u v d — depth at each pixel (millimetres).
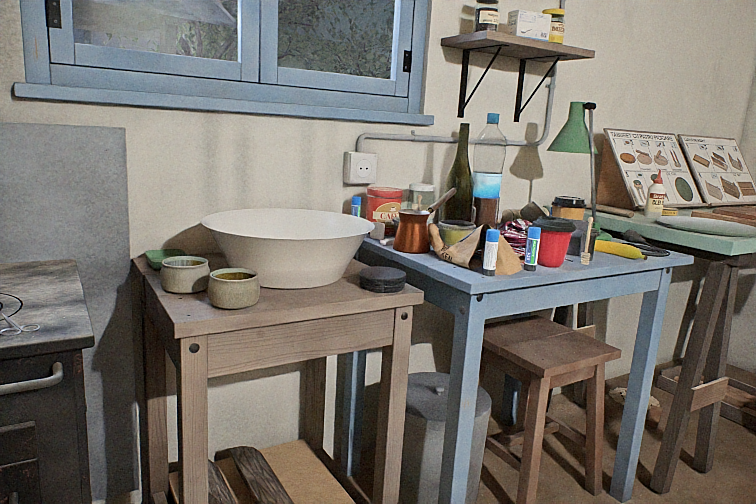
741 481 1740
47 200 1147
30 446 719
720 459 1856
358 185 1561
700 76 2303
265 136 1390
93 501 1333
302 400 1619
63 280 951
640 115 2152
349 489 1431
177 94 1280
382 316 1134
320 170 1489
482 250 1200
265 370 1533
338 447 1726
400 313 1152
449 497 1207
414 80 1606
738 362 2646
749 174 2380
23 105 1115
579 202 1438
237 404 1511
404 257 1244
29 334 716
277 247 1035
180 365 932
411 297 1139
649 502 1611
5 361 695
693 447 1920
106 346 1271
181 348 924
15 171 1107
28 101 1118
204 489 1002
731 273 1559
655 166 2038
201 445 980
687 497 1644
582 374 1527
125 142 1200
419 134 1632
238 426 1527
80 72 1171
